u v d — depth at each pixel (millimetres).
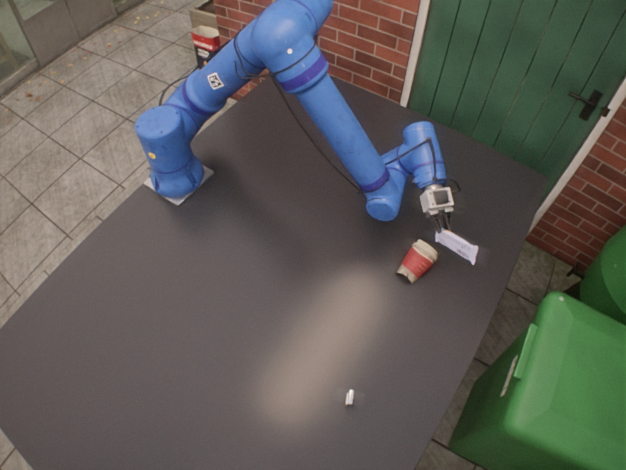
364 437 1042
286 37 846
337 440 1037
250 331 1198
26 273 2129
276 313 1229
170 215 1415
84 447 996
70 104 2925
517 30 1482
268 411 1076
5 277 2110
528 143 1852
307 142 1606
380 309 1239
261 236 1373
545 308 1144
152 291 1259
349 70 2135
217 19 2369
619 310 1462
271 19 838
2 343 1142
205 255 1331
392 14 1737
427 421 1062
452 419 1769
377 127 1659
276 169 1529
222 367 1139
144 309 1226
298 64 890
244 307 1238
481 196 1477
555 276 2163
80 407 1056
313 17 902
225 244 1354
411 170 1239
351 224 1402
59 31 3211
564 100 1577
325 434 1046
